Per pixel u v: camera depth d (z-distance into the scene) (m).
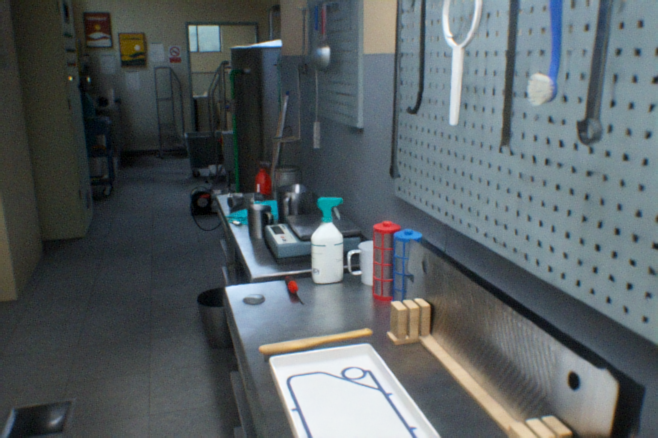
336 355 1.330
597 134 0.857
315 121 2.718
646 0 0.815
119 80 9.611
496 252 1.292
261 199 2.766
